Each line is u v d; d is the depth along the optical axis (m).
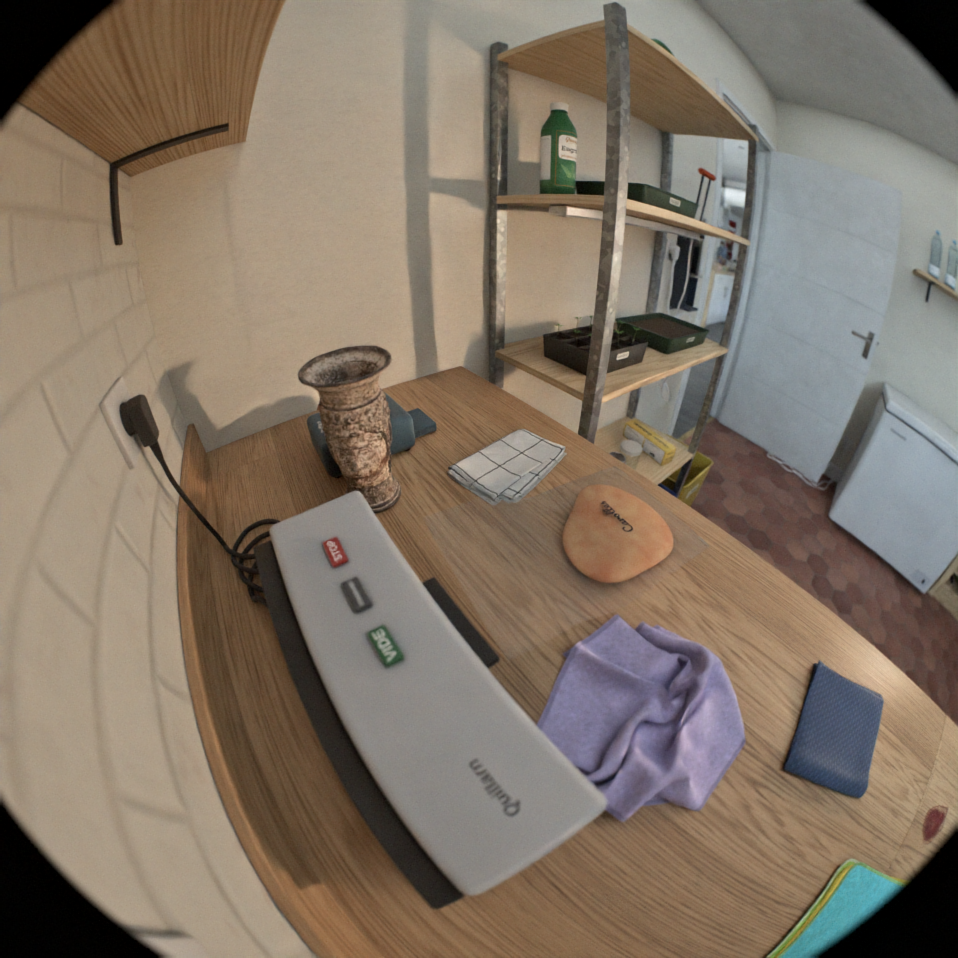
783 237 1.495
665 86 0.454
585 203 0.507
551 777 0.173
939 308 0.830
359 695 0.216
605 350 0.626
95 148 0.113
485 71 0.477
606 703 0.278
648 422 1.668
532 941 0.096
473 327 0.841
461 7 0.337
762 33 0.435
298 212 0.487
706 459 1.599
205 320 0.484
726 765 0.207
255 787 0.175
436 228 0.655
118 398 0.248
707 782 0.199
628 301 1.133
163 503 0.329
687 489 1.475
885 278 1.023
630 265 1.048
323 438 0.505
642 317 1.060
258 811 0.151
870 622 1.018
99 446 0.201
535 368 0.790
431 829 0.143
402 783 0.168
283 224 0.483
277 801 0.185
